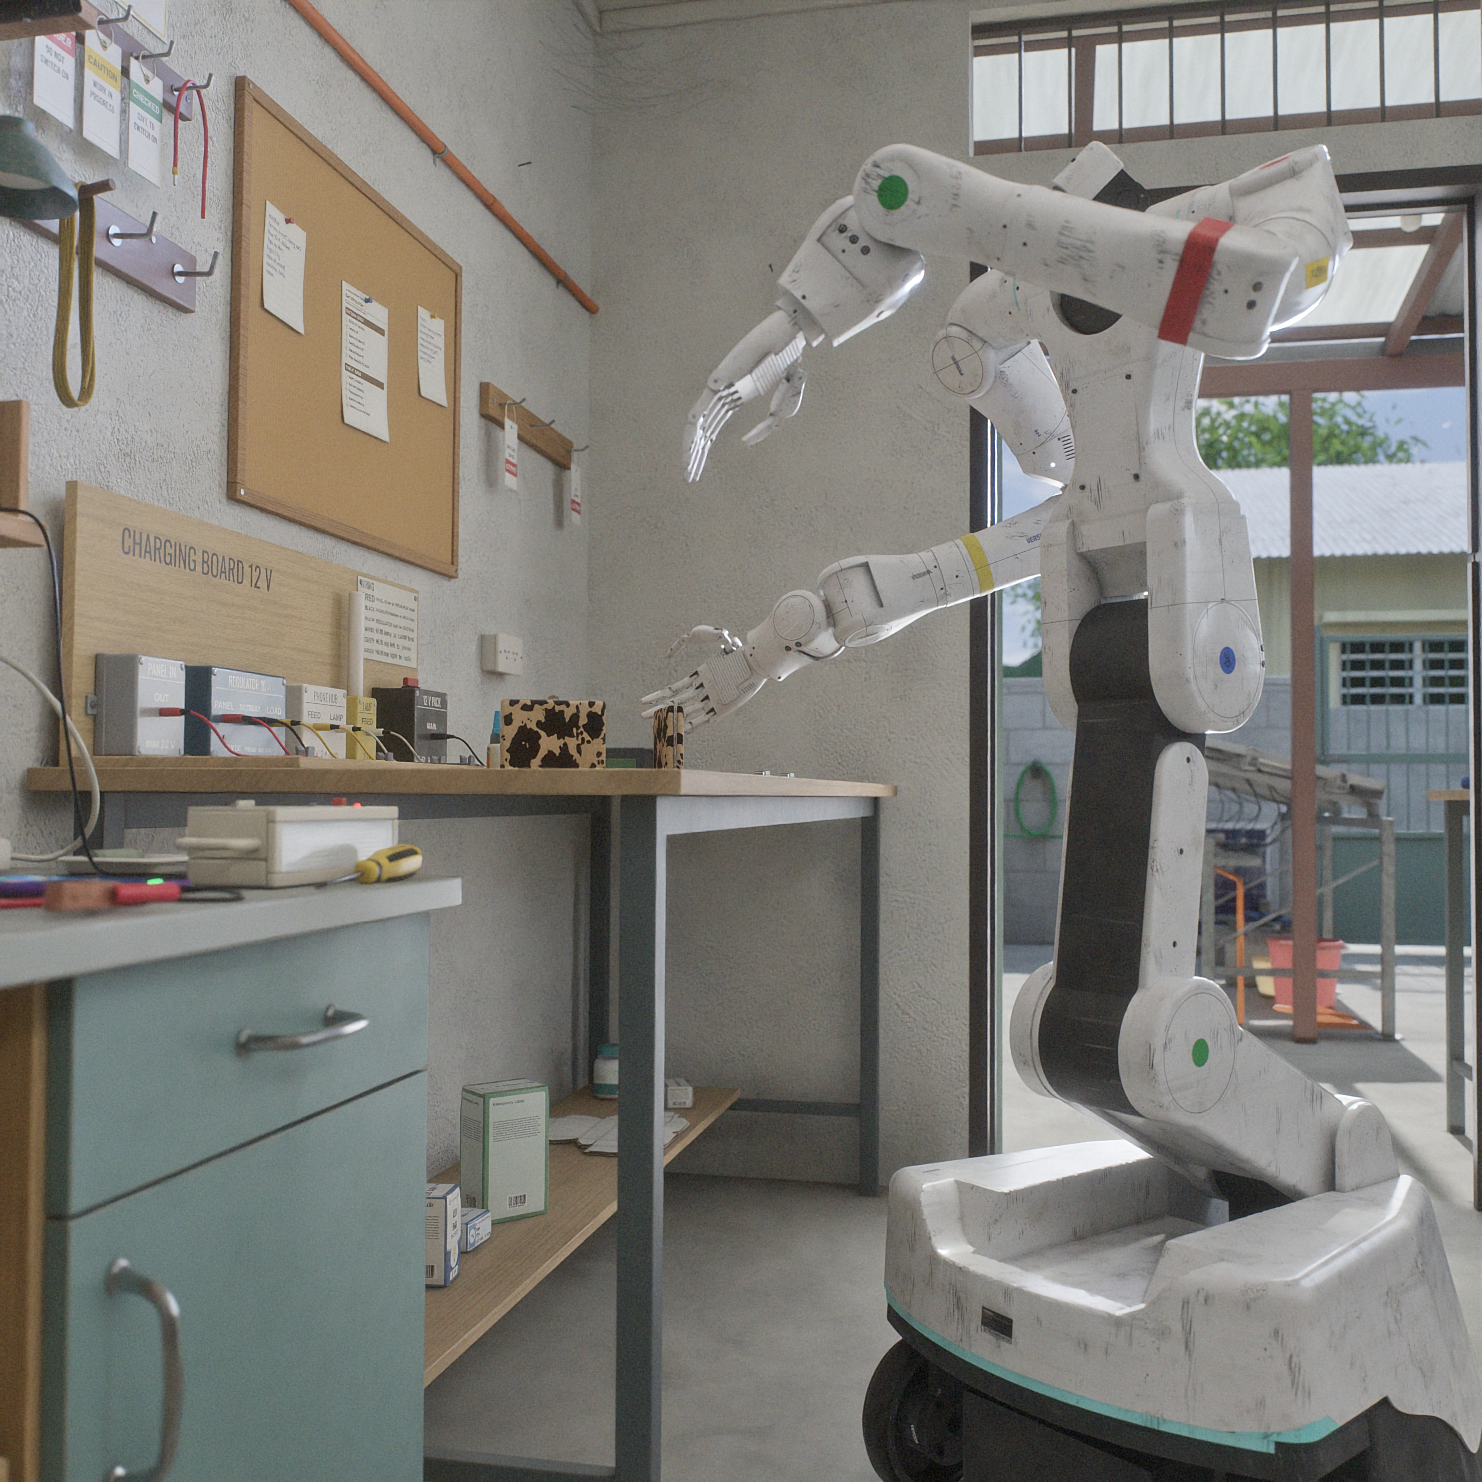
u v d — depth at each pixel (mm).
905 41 3169
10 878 1087
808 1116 3134
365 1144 1224
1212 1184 1818
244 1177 1042
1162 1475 1437
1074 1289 1488
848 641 1881
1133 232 1229
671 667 3232
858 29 3191
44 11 1330
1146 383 1574
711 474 3227
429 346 2434
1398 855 7856
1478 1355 2162
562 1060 3114
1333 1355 1364
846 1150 3114
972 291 1759
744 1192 3039
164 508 1666
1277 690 8000
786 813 2068
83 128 1539
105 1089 890
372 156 2256
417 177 2415
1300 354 5111
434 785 1390
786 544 3186
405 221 2334
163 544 1664
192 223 1787
